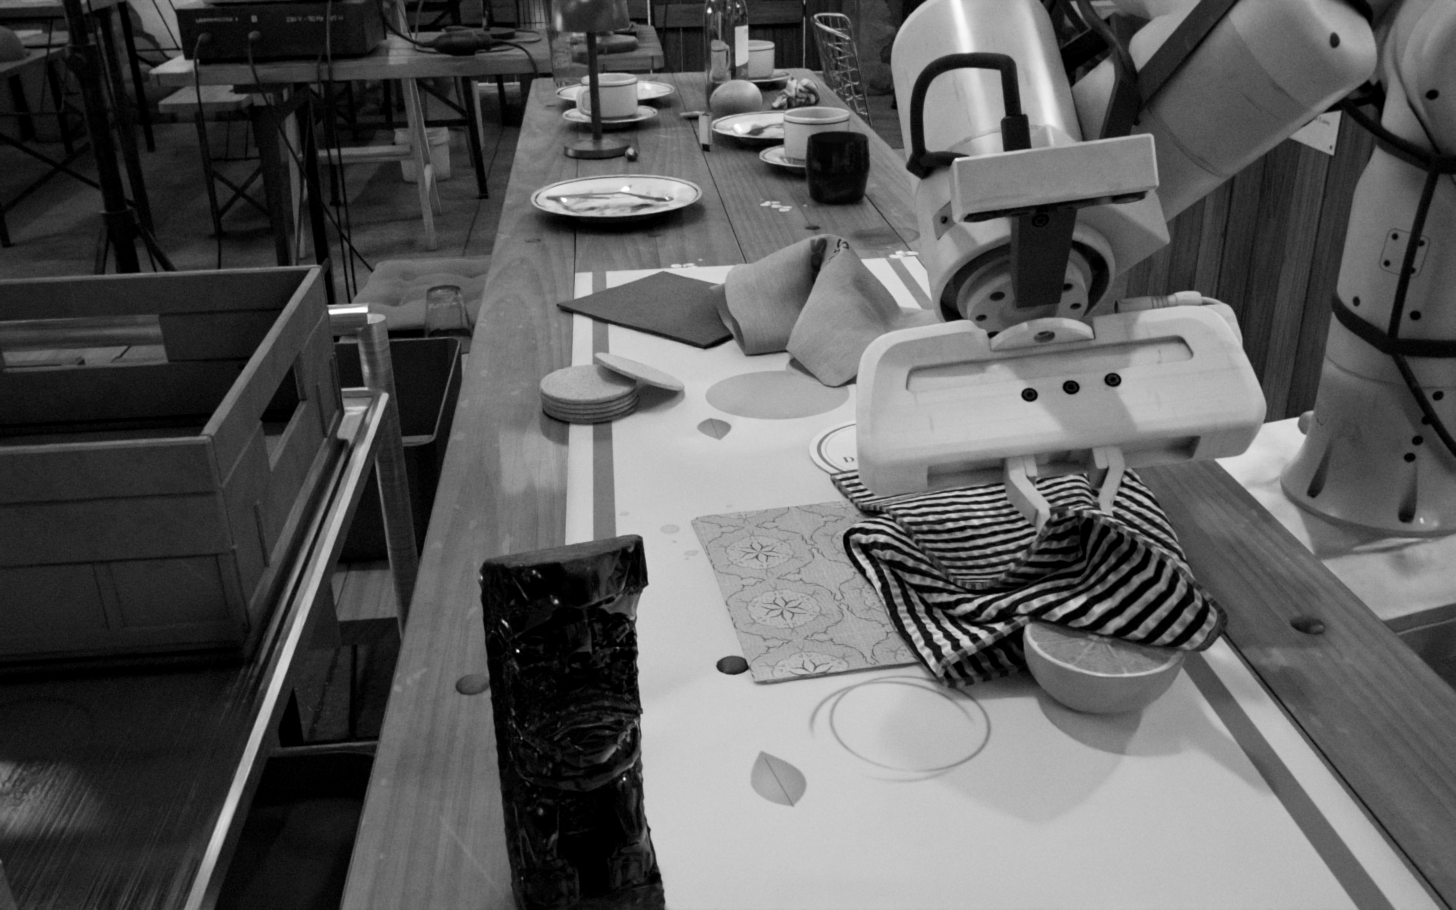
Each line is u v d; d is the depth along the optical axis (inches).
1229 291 113.95
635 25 112.88
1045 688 23.59
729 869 20.33
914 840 20.82
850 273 41.18
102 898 20.65
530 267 50.28
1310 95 27.65
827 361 38.99
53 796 22.94
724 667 25.26
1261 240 107.83
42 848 21.74
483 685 24.91
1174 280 124.87
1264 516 30.48
